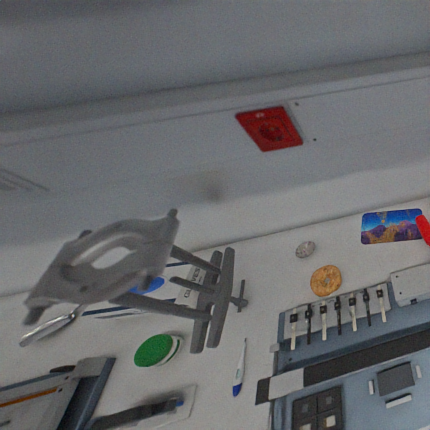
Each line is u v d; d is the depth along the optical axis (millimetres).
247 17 342
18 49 309
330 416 467
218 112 370
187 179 530
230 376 542
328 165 606
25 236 538
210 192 576
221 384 533
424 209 807
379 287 610
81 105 359
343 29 384
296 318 568
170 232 393
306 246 698
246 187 593
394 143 605
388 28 399
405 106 449
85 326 617
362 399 488
